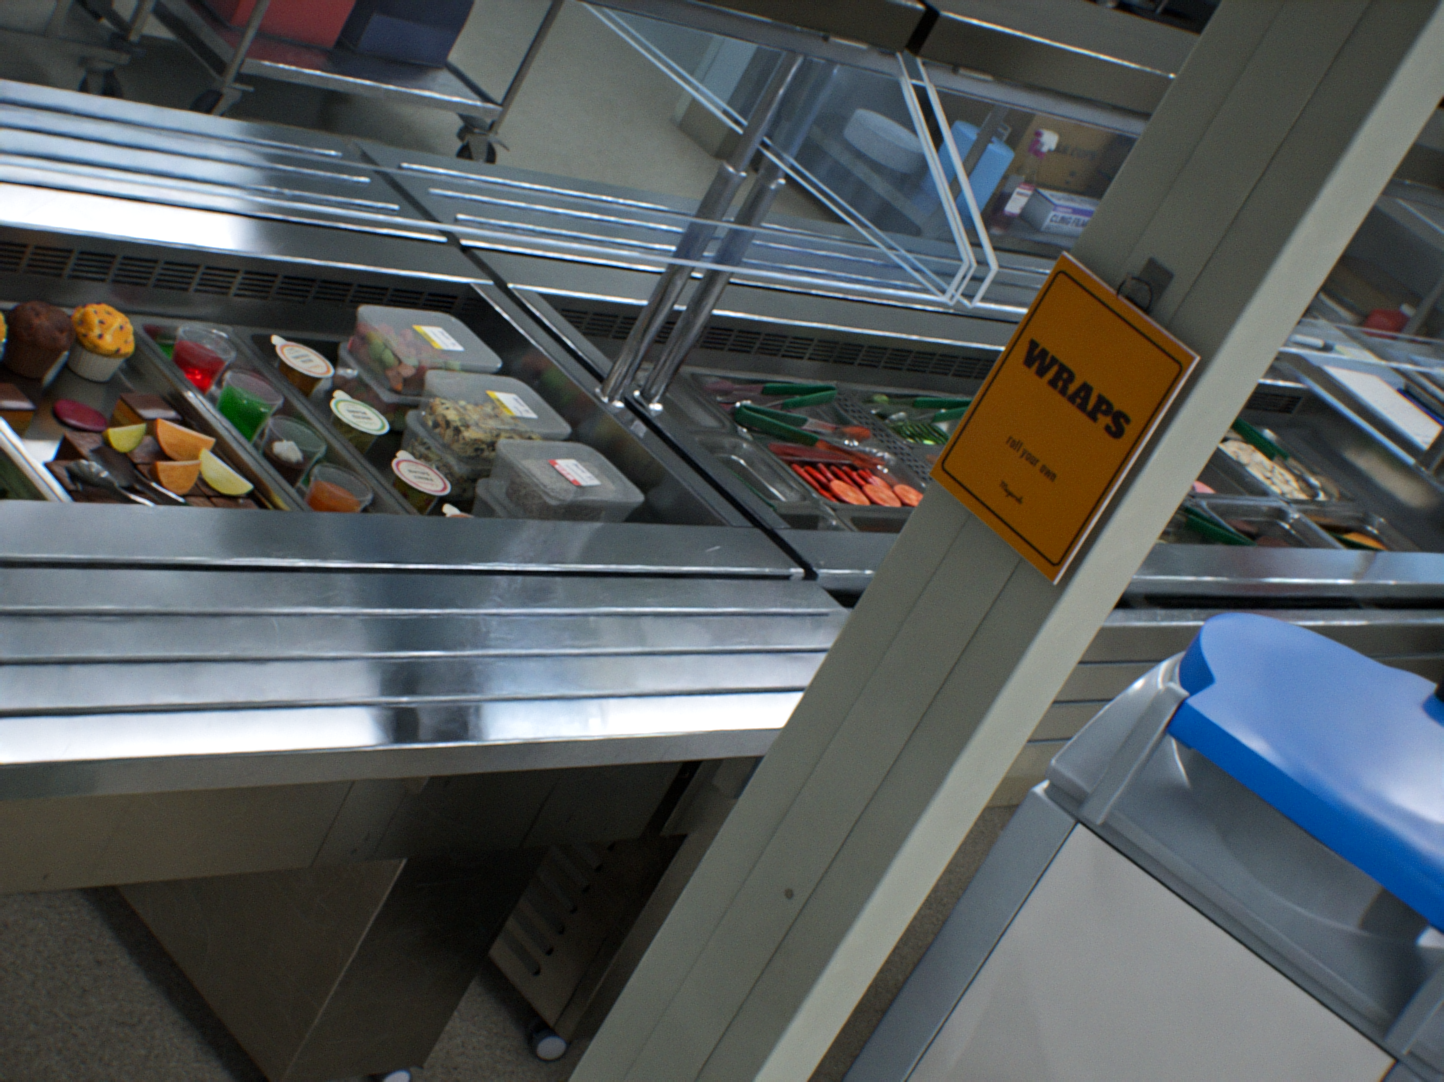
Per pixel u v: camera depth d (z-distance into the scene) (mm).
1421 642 4726
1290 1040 3179
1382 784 3228
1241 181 2061
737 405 4176
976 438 2185
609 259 4125
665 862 3788
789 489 3985
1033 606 2168
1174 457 2126
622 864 3835
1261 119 2051
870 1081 3419
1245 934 3192
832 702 2286
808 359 4391
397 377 3535
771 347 4300
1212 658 3323
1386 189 4322
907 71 8590
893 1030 3396
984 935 3326
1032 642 2169
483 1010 3977
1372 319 8595
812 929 2295
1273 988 3180
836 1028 2365
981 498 2181
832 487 4072
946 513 2220
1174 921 3222
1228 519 4949
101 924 3719
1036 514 2149
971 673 2203
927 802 2227
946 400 4609
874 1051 3411
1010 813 5387
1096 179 9243
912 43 3424
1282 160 2042
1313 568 4510
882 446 4299
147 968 3687
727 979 2347
